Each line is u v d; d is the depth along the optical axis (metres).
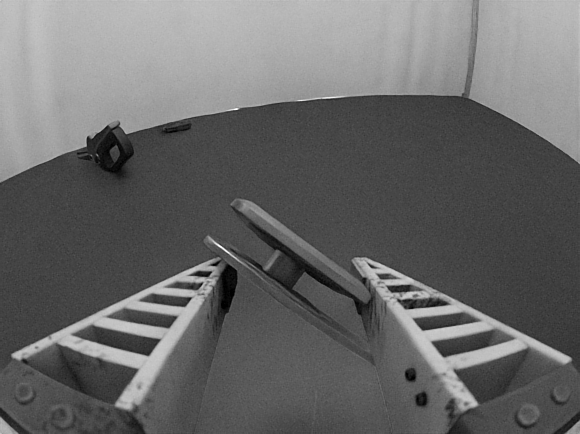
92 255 0.317
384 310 0.064
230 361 0.224
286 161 0.504
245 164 0.496
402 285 0.075
